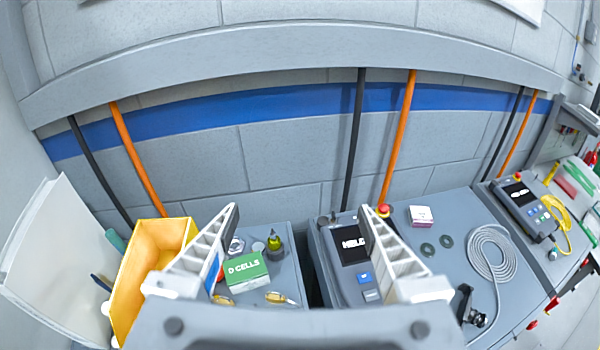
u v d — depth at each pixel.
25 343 0.190
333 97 0.490
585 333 0.579
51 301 0.221
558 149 0.794
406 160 0.654
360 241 0.502
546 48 0.439
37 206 0.262
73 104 0.322
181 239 0.508
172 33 0.344
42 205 0.258
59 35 0.263
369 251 0.113
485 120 0.608
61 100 0.307
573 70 0.493
